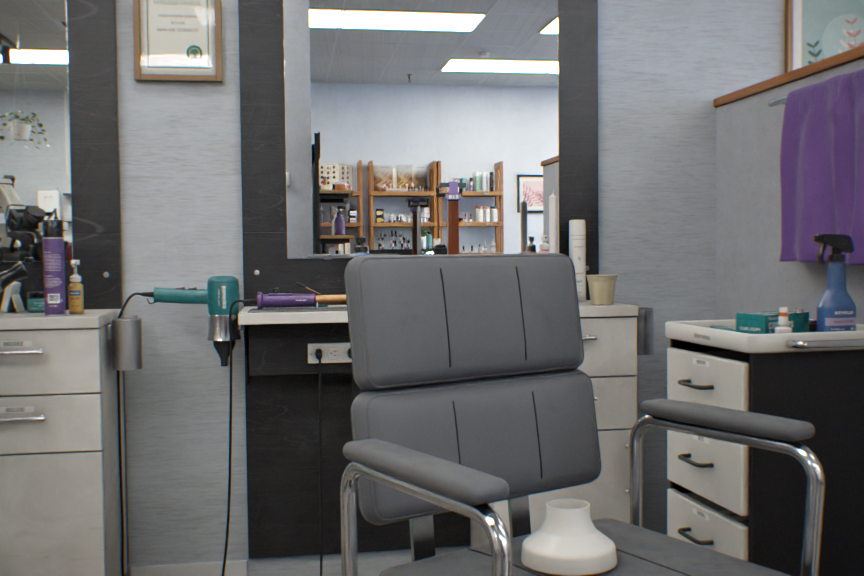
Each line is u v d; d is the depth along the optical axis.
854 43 3.033
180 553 2.771
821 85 2.258
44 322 2.345
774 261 2.637
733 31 2.978
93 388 2.376
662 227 2.966
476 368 1.470
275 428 2.773
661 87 2.948
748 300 2.789
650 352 2.682
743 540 1.937
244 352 2.778
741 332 2.045
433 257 1.464
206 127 2.737
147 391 2.739
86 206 2.667
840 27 3.023
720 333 2.005
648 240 2.960
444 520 2.863
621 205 2.942
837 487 1.967
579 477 1.559
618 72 2.924
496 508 2.551
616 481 2.602
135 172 2.711
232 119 2.748
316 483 2.798
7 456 2.350
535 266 1.563
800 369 1.937
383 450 1.179
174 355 2.747
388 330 1.388
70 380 2.366
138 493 2.746
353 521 1.285
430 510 1.396
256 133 2.733
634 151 2.942
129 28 2.694
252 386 2.758
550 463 1.518
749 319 2.026
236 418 2.782
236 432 2.783
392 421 1.369
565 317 1.586
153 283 2.730
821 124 2.261
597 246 2.906
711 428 1.461
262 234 2.746
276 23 2.730
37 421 2.358
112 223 2.680
